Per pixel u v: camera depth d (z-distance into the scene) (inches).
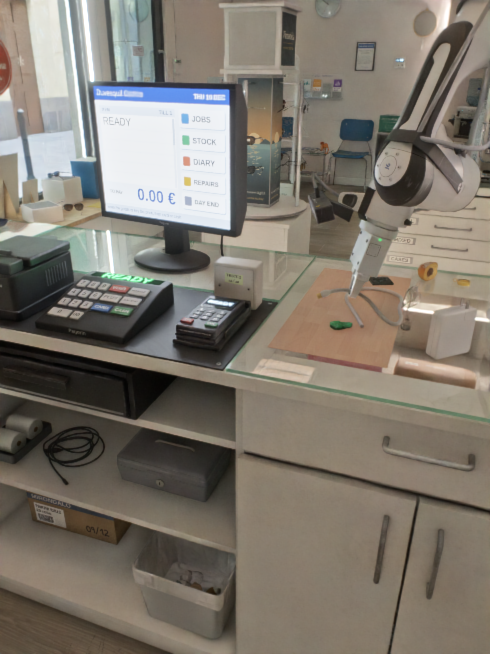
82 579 59.12
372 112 264.66
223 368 36.19
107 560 61.42
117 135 52.10
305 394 34.41
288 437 36.97
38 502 64.68
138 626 54.20
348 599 41.29
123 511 50.63
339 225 209.50
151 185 52.44
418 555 37.21
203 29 243.04
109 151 53.29
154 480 52.57
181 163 49.88
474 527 34.70
